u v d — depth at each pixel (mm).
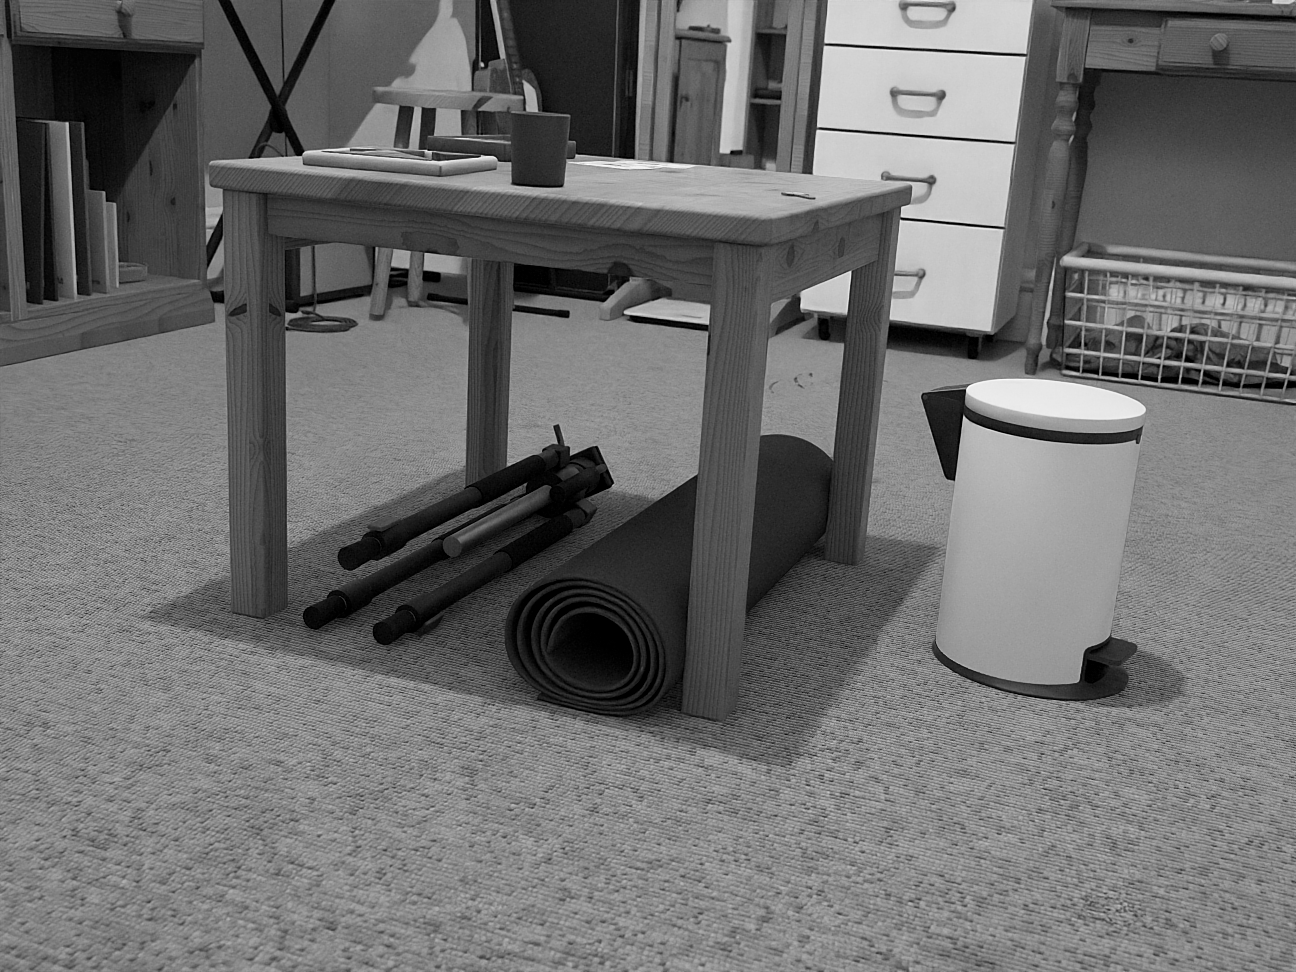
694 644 1285
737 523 1243
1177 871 1093
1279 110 3089
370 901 988
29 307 2549
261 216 1353
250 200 1348
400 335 2982
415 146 3868
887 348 3185
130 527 1711
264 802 1109
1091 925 1015
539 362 2801
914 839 1115
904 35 2951
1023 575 1374
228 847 1044
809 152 3481
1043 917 1021
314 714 1260
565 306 3469
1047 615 1380
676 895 1019
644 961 941
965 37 2908
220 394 2385
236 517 1442
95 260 2723
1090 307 3305
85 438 2075
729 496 1239
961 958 966
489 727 1257
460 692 1322
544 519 1839
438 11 3752
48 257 2601
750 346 1201
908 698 1371
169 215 2944
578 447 2196
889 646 1495
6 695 1260
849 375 1682
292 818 1088
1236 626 1616
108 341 2712
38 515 1733
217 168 1343
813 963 950
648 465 2121
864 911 1014
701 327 3250
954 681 1417
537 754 1213
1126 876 1081
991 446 1370
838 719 1316
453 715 1275
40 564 1574
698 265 1214
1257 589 1745
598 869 1045
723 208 1195
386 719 1260
